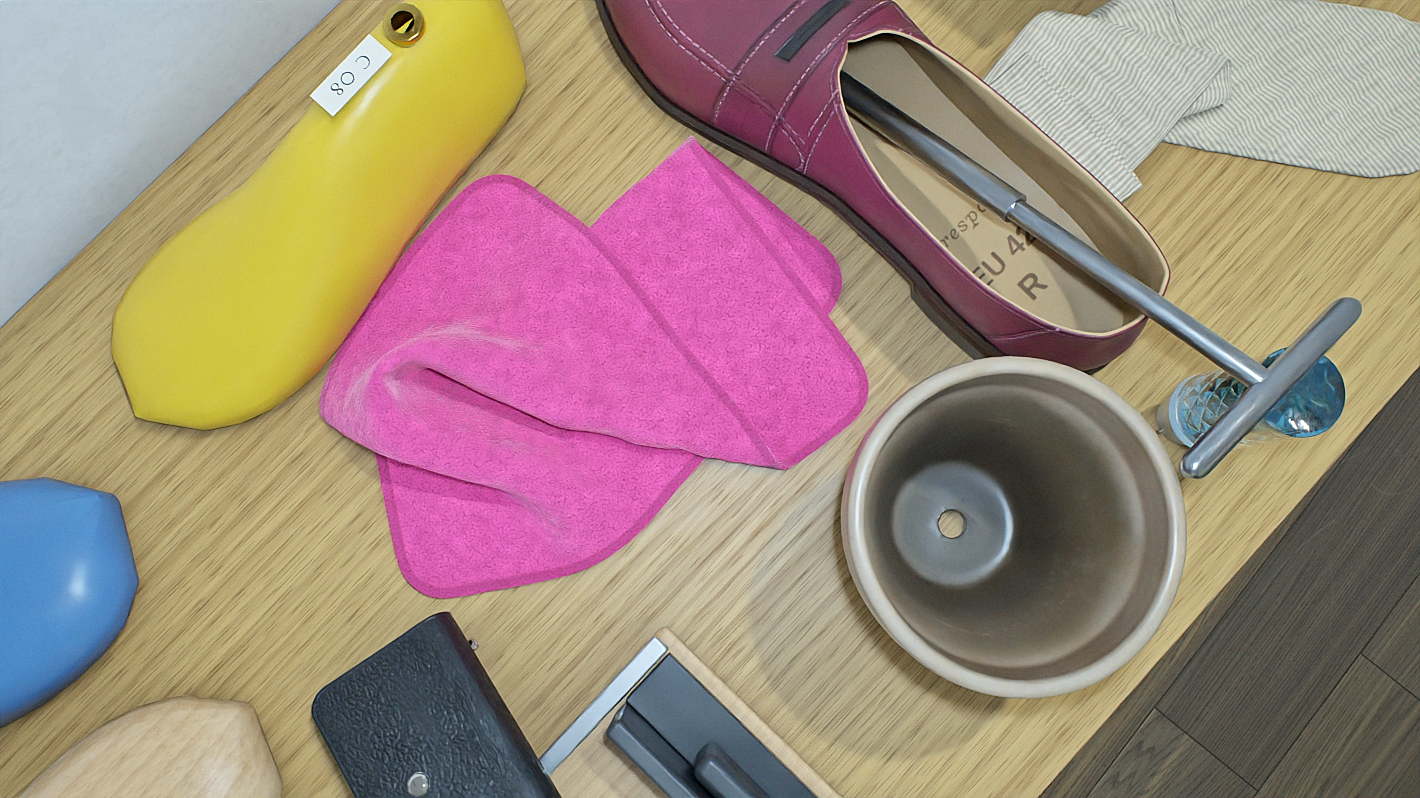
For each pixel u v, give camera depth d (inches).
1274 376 13.90
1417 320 18.25
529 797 15.93
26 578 16.71
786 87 16.36
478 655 17.65
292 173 15.97
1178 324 14.51
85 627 16.94
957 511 17.69
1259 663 52.93
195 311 16.98
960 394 14.99
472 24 16.36
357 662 17.65
